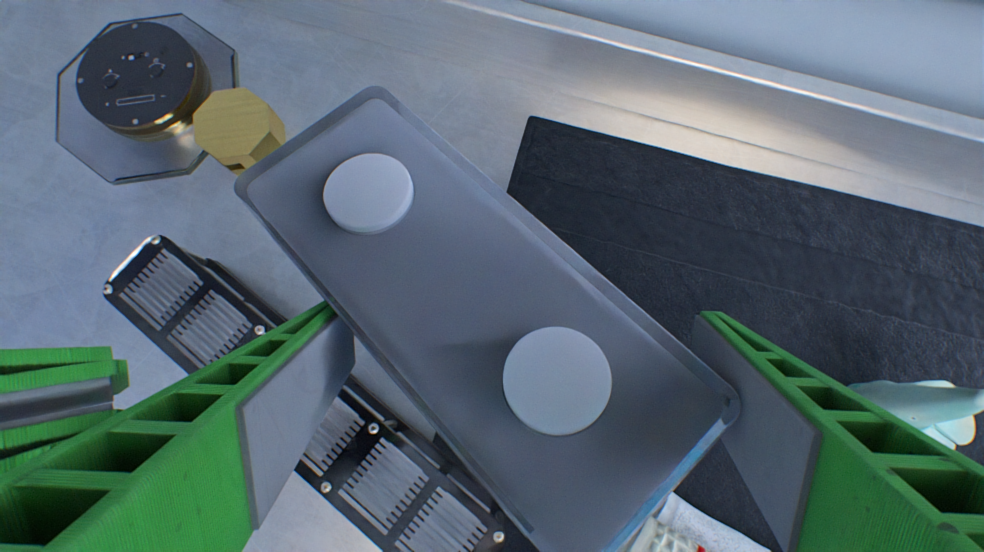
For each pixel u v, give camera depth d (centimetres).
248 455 6.5
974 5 28.9
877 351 38.7
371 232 9.6
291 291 40.3
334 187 9.8
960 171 38.2
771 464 7.0
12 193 42.1
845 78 36.6
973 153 36.1
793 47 35.3
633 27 37.9
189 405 6.5
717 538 33.6
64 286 40.5
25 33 45.2
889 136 36.9
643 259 40.3
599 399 7.9
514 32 38.2
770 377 7.3
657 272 40.0
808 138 39.8
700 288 39.8
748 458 7.6
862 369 38.4
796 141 40.5
